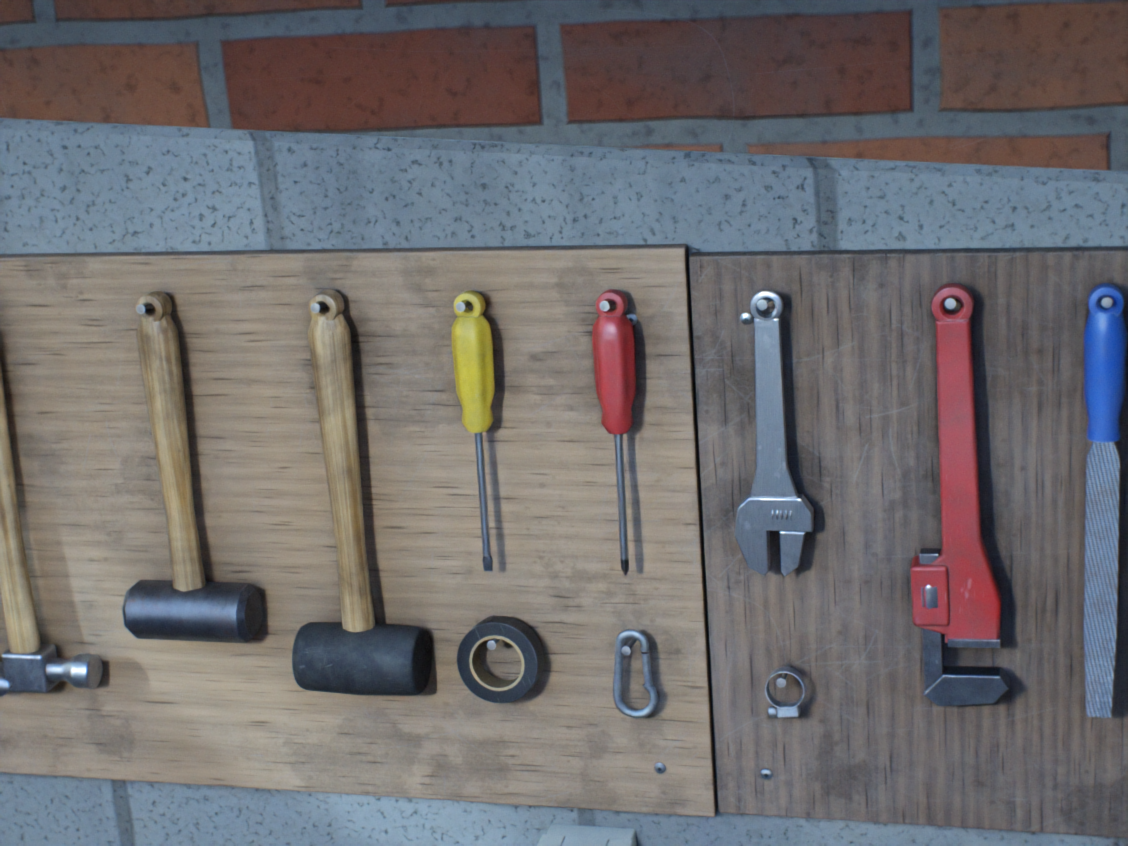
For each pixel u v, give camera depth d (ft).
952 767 4.559
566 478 4.558
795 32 4.173
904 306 4.219
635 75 4.291
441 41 4.375
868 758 4.605
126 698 5.085
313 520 4.766
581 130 4.363
